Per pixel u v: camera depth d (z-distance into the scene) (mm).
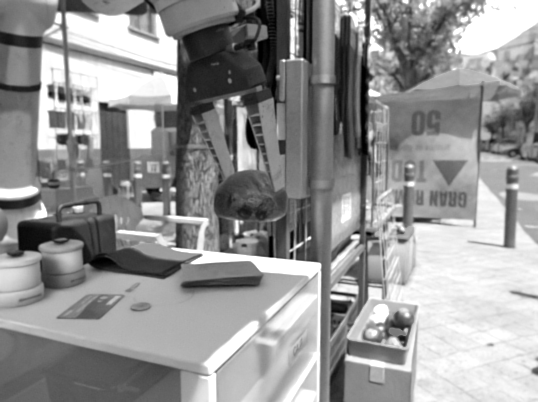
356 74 1565
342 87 1385
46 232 822
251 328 500
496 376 2213
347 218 1741
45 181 6298
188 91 593
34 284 580
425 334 2707
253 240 1548
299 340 671
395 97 6544
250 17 523
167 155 9576
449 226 6277
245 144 4371
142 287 641
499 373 2242
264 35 581
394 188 6573
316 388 786
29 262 568
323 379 909
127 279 680
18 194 1137
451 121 6162
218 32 519
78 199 3873
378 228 2133
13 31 977
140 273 706
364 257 2031
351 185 1785
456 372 2254
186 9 491
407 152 6438
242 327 499
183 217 3170
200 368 418
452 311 3078
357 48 1553
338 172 1564
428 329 2780
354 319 2834
